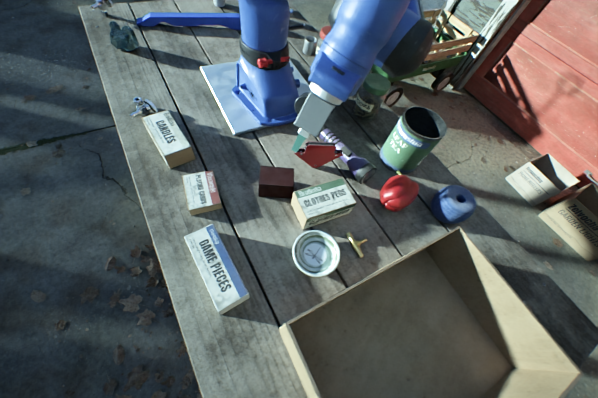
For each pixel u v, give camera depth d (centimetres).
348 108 78.2
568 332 53.0
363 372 43.5
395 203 56.3
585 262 161.6
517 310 42.9
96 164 143.8
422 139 57.2
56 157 141.9
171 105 67.8
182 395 99.4
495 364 47.3
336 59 38.4
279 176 55.4
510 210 173.9
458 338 48.7
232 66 78.0
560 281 151.8
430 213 63.0
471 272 48.4
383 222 59.6
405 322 48.7
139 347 105.2
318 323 46.2
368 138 72.9
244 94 71.0
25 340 100.8
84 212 129.4
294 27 97.2
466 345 48.3
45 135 148.1
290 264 51.3
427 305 50.9
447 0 212.8
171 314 112.1
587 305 146.6
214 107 69.8
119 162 146.6
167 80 72.3
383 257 55.1
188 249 49.7
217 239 47.4
